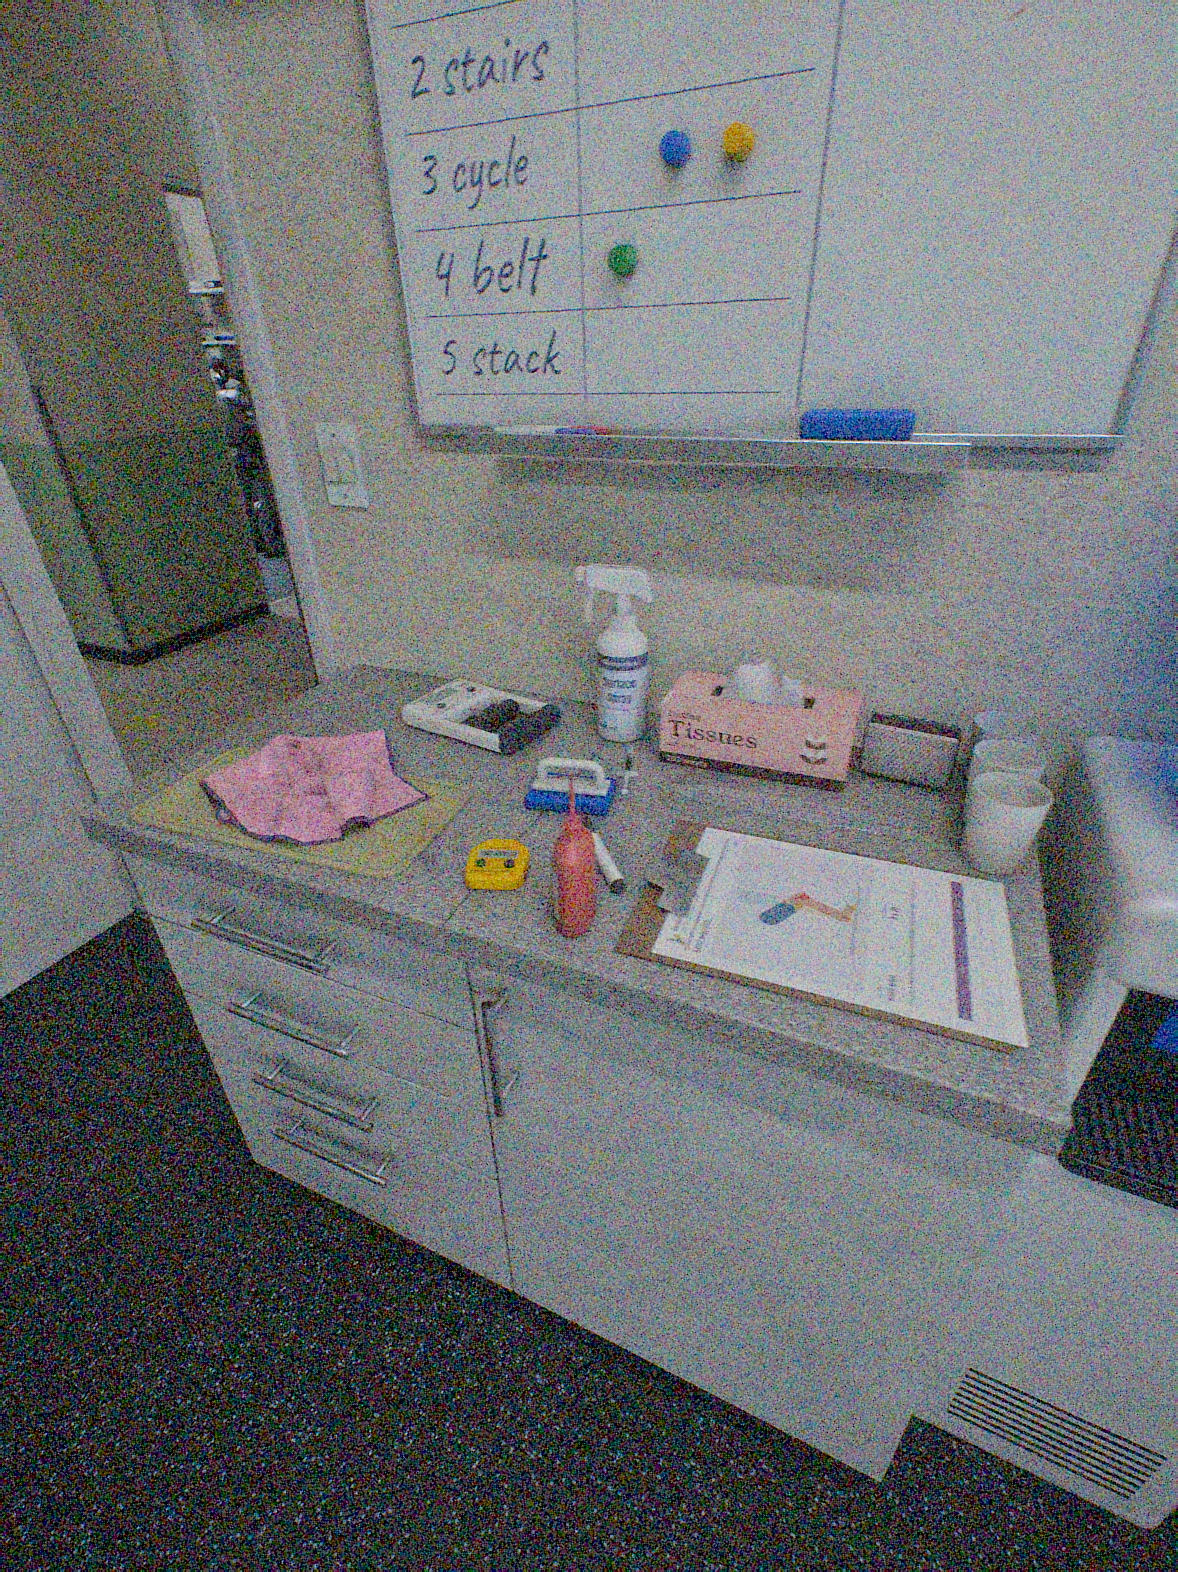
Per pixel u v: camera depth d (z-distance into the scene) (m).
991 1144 0.589
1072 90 0.626
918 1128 0.613
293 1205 1.383
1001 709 0.892
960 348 0.734
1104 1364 0.863
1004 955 0.645
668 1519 1.011
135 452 3.578
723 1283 0.854
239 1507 1.033
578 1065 0.767
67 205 3.140
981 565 0.827
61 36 3.023
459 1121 0.929
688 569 0.967
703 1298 0.889
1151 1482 0.929
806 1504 1.021
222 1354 1.185
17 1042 1.728
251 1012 0.937
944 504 0.814
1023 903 0.709
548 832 0.829
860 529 0.860
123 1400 1.140
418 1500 1.033
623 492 0.953
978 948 0.653
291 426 1.113
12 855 1.787
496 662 1.168
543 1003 0.741
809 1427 0.931
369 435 1.066
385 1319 1.220
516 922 0.701
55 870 1.885
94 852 1.966
